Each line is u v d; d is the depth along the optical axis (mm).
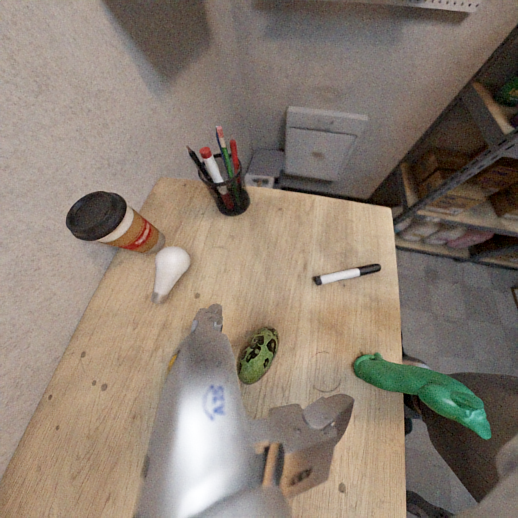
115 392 219
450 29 454
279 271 283
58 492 177
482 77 531
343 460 188
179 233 315
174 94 366
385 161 949
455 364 945
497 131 443
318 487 179
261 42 574
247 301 266
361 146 895
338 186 1239
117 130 266
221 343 92
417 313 1066
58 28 173
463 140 738
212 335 98
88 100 218
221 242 306
